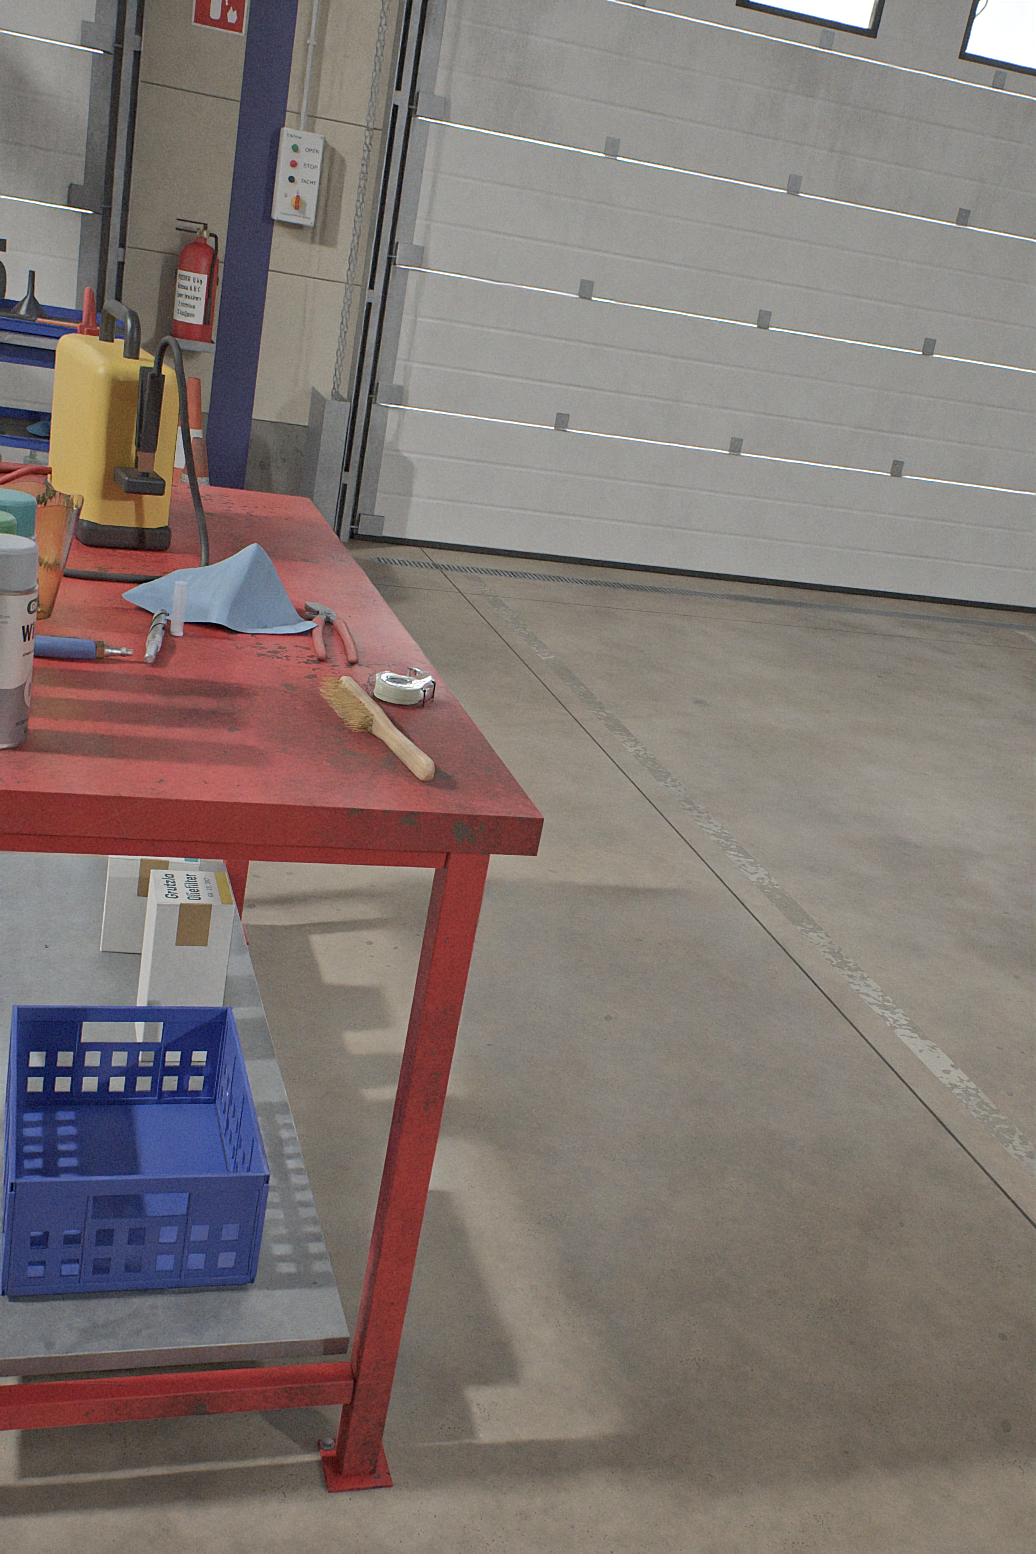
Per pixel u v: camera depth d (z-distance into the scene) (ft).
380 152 20.515
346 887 11.430
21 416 16.869
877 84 21.897
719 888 12.645
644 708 17.014
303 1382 6.058
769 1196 8.658
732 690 18.326
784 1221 8.461
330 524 21.178
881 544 24.695
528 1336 7.246
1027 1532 6.666
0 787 4.711
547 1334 7.281
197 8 19.375
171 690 5.811
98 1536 5.827
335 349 21.396
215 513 8.748
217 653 6.335
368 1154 8.363
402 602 19.478
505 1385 6.922
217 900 7.600
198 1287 6.321
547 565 22.988
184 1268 6.241
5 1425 5.726
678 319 22.376
